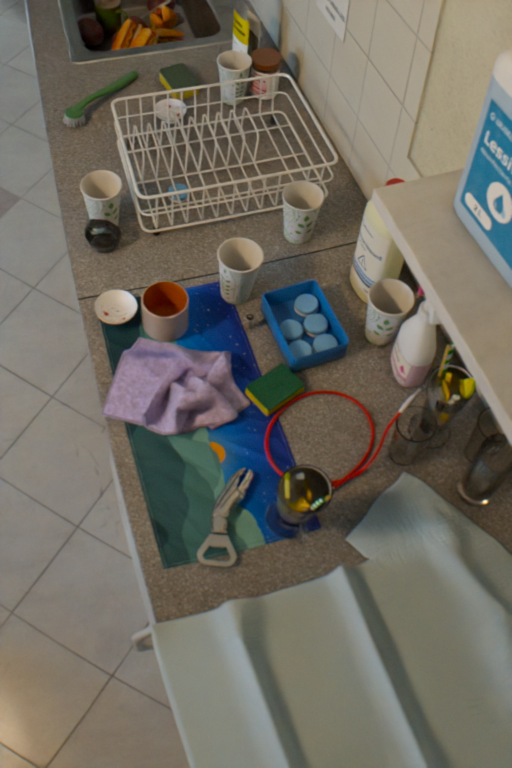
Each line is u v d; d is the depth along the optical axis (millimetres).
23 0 3895
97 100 1831
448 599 908
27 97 3267
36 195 2805
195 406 1151
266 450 1122
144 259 1448
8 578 1656
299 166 1638
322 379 1239
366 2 1474
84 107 1809
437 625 876
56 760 1275
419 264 837
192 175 1638
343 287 1403
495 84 785
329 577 942
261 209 1531
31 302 2409
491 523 1008
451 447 1124
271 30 2057
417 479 1075
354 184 1627
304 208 1509
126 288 1389
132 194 1553
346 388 1224
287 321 1314
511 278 799
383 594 922
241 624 862
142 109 1810
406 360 1189
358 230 1521
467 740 731
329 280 1416
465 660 828
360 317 1346
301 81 1887
